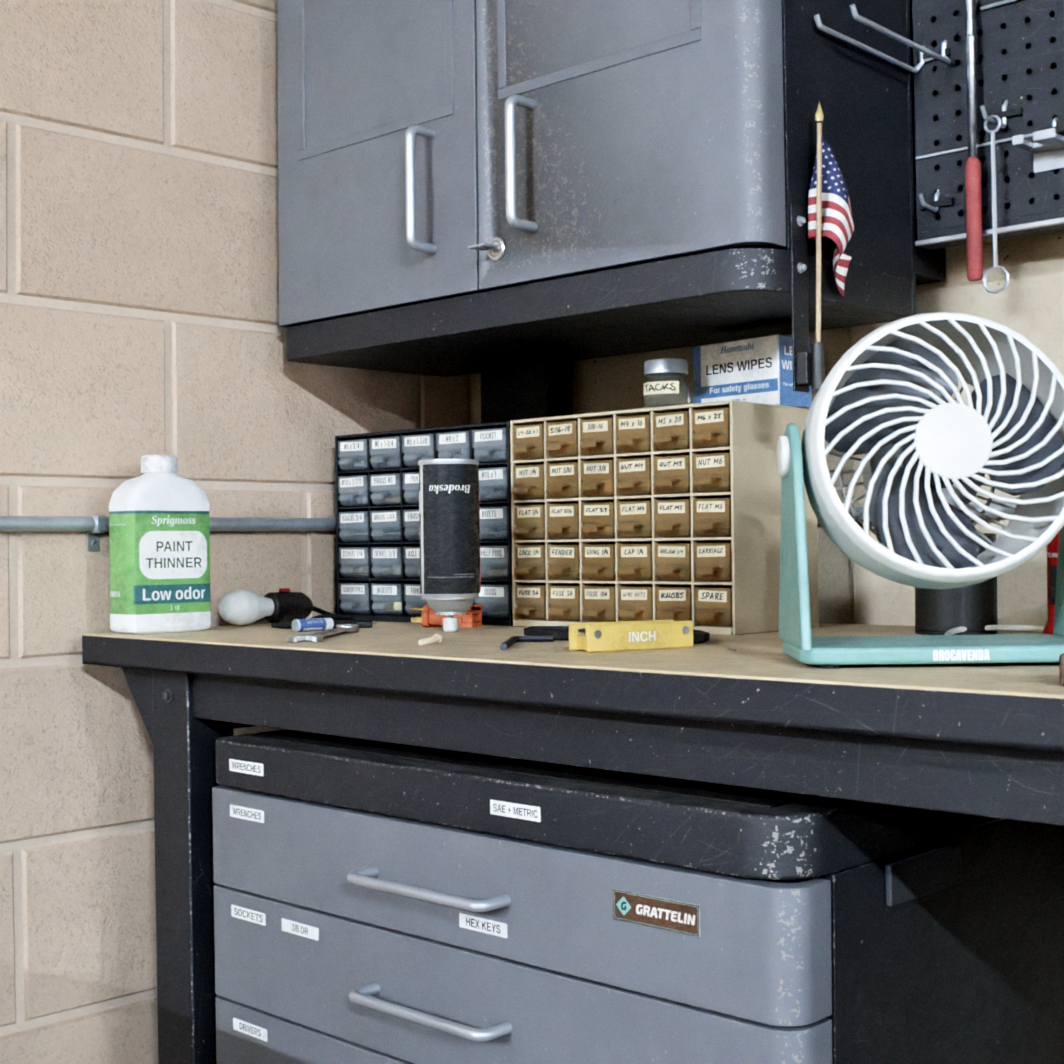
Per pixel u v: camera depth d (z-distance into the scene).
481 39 1.622
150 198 1.785
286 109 1.862
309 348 1.837
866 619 1.717
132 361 1.765
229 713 1.544
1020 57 1.500
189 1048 1.587
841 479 1.222
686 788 1.193
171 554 1.674
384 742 1.496
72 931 1.696
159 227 1.794
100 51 1.738
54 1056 1.677
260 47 1.905
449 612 1.622
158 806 1.625
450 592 1.605
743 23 1.385
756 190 1.383
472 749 1.295
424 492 1.619
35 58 1.678
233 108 1.873
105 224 1.741
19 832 1.652
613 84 1.491
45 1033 1.669
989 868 1.275
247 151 1.888
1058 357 1.557
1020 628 1.468
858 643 1.135
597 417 1.657
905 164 1.571
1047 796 0.935
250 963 1.509
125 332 1.758
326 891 1.424
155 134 1.791
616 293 1.495
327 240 1.806
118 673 1.745
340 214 1.789
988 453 1.100
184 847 1.591
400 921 1.350
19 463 1.659
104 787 1.729
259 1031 1.499
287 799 1.476
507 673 1.213
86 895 1.710
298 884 1.454
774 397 1.579
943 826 1.217
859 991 1.121
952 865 1.215
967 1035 1.244
